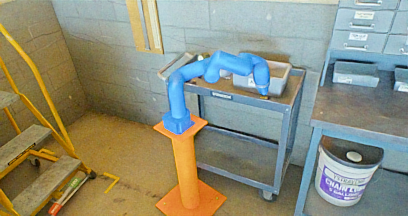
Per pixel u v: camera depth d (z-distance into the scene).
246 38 1.748
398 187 1.677
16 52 2.171
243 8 1.651
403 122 1.113
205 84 1.653
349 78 1.363
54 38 2.444
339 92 1.325
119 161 2.306
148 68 2.274
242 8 1.654
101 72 2.571
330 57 1.560
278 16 1.587
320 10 1.474
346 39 1.214
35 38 2.287
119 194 2.023
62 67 2.579
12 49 2.139
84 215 1.895
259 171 1.885
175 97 1.372
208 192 1.969
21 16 2.151
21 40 2.188
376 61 1.467
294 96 1.404
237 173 1.884
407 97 1.253
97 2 2.128
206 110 2.245
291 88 1.550
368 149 1.468
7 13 2.055
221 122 2.243
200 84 1.657
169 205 1.901
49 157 2.178
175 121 1.423
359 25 1.163
